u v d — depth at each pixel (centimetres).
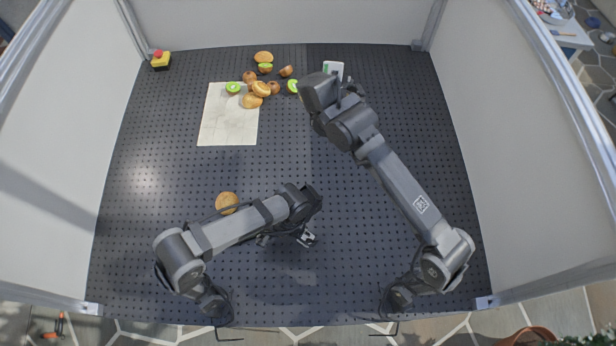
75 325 157.1
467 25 96.4
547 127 63.9
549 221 64.2
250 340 158.6
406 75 125.8
